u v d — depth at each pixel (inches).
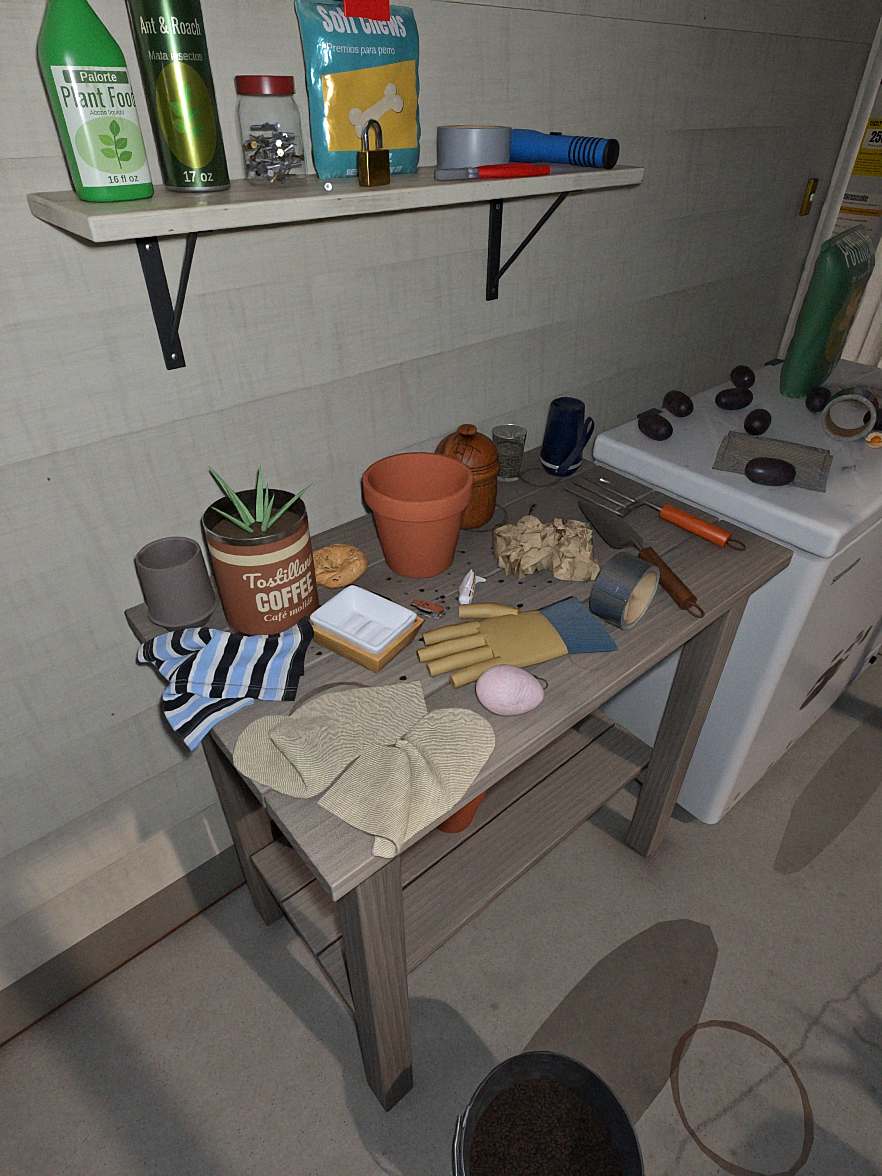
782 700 54.70
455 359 46.38
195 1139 44.03
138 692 41.82
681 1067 47.48
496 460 41.78
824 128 62.94
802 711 63.26
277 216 26.09
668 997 51.14
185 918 55.51
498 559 39.00
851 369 66.47
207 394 35.75
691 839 61.96
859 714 74.59
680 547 42.45
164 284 31.45
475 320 45.60
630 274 54.08
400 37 30.50
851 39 58.53
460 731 29.93
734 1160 43.37
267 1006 50.43
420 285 41.61
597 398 59.26
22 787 39.81
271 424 39.34
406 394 44.87
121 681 40.74
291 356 37.98
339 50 29.15
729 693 53.20
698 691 47.79
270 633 34.68
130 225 23.03
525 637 33.74
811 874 59.28
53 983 49.03
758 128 56.47
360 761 28.56
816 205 68.49
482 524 43.78
